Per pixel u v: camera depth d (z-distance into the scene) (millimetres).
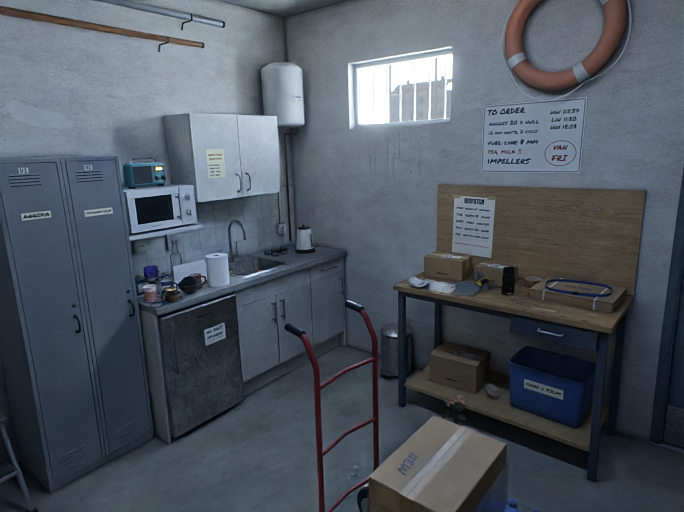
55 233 2500
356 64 3831
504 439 2979
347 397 3505
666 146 2605
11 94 2679
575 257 2985
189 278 3103
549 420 2849
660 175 2645
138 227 2930
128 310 2854
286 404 3438
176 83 3420
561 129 2906
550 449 2879
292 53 4143
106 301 2746
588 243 2923
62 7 2824
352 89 3876
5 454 2874
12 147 2709
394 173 3716
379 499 1377
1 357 2767
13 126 2702
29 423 2661
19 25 2675
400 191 3713
